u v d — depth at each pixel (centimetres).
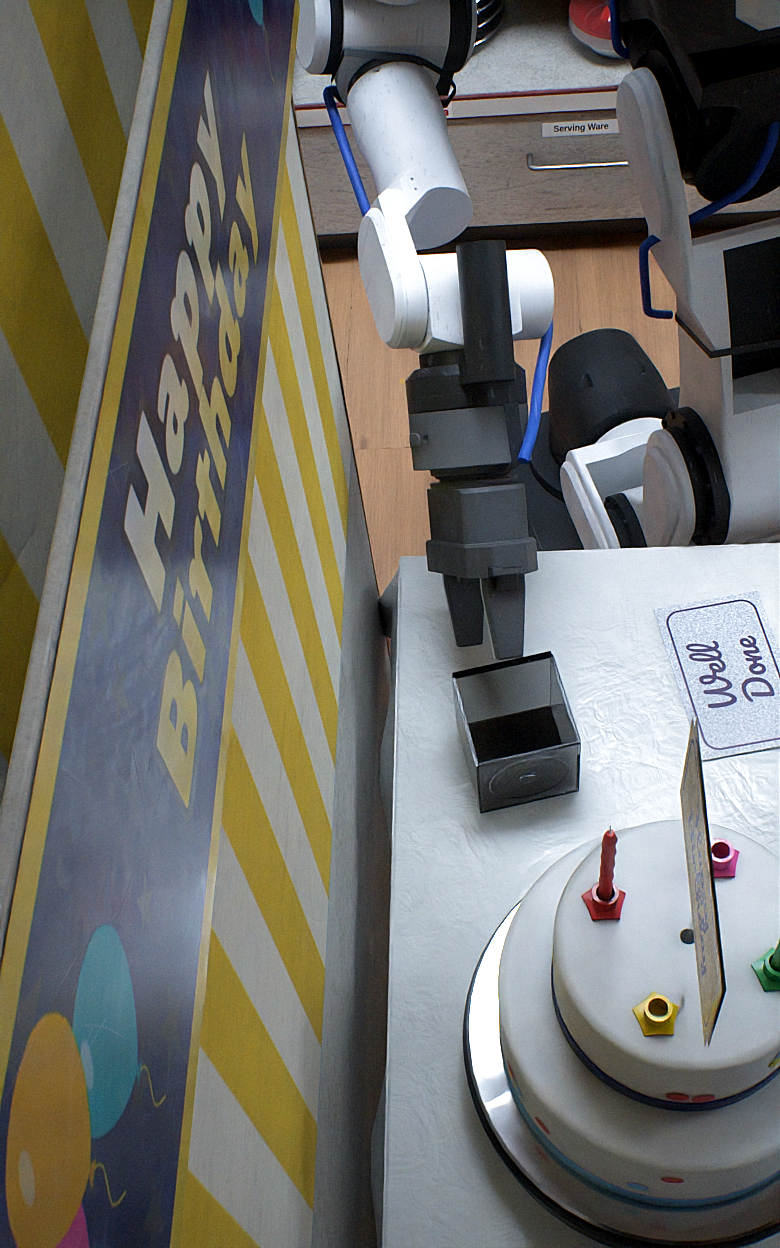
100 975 31.1
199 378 42.8
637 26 124.6
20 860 26.4
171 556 38.7
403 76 108.3
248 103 52.6
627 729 108.7
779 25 102.3
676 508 137.5
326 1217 85.4
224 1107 58.0
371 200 234.4
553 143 224.5
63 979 28.6
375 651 124.8
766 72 110.4
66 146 41.1
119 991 32.5
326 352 97.6
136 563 35.1
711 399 131.7
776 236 122.0
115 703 32.9
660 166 119.7
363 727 113.5
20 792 27.0
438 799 106.8
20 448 36.5
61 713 29.0
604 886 75.2
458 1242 89.7
